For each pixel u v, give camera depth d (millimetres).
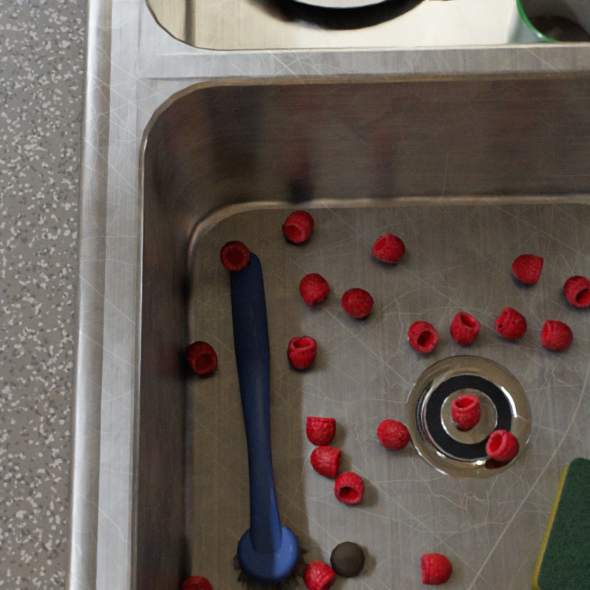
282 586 881
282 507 915
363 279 967
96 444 755
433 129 887
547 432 930
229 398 940
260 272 957
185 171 905
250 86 831
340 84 830
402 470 922
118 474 750
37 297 786
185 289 960
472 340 936
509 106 860
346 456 926
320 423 911
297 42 1028
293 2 1039
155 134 832
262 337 933
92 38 835
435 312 958
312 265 970
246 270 954
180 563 890
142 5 844
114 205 801
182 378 932
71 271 791
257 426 899
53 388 768
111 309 781
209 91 834
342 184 962
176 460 891
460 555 904
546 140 904
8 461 755
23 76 832
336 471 905
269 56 832
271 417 935
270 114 864
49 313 783
